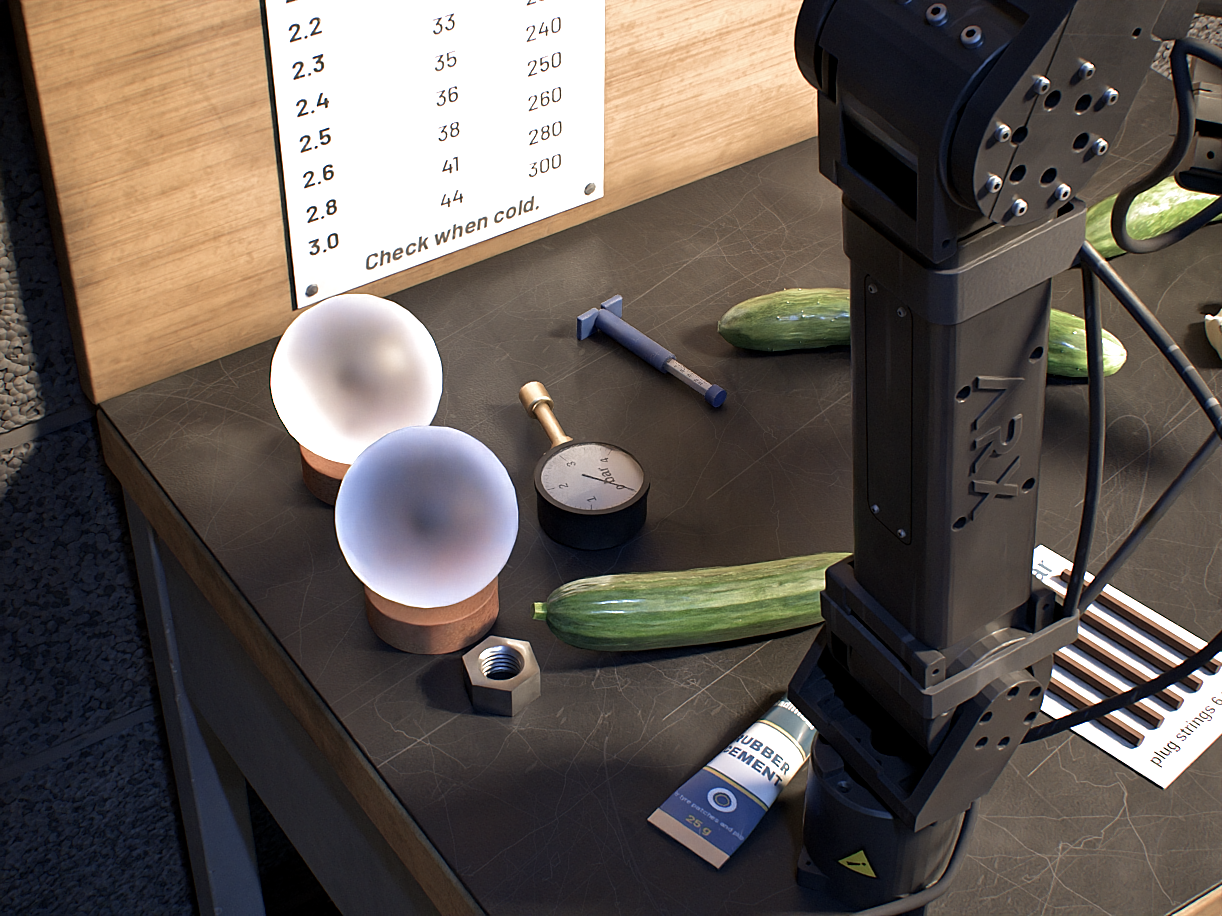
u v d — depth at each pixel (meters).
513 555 1.028
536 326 1.160
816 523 1.046
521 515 1.049
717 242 1.218
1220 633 0.773
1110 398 1.117
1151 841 0.902
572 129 1.185
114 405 1.109
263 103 1.064
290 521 1.044
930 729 0.805
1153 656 0.972
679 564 1.024
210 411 1.105
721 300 1.178
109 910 1.370
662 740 0.942
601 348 1.146
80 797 1.298
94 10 0.984
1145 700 0.959
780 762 0.913
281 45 1.048
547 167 1.190
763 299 1.131
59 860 1.319
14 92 1.009
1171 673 0.793
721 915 0.872
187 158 1.057
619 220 1.234
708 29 1.203
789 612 0.971
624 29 1.169
